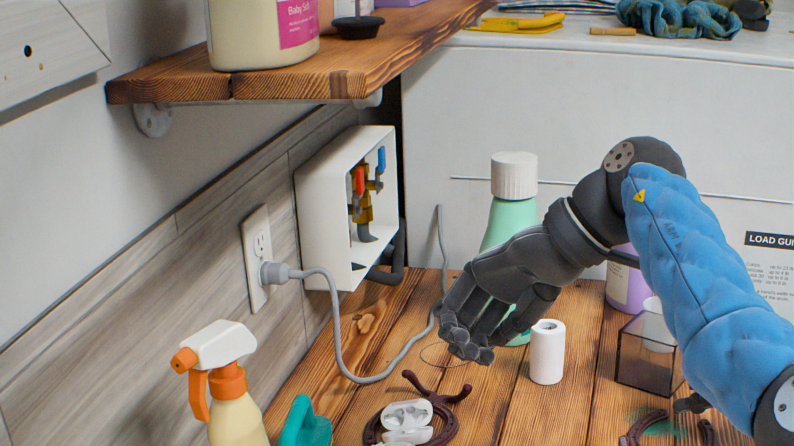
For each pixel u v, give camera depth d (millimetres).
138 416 801
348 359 1219
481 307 822
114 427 759
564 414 1106
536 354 1145
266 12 644
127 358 770
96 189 700
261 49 660
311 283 1195
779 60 1234
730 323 560
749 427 544
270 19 649
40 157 616
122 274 743
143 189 777
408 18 919
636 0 1363
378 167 1265
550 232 731
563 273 755
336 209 1129
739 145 1319
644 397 1142
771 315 558
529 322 812
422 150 1403
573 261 739
